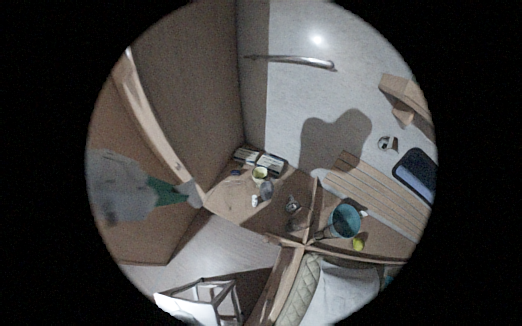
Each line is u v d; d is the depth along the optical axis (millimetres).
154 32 96
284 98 485
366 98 266
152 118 245
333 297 201
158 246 662
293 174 699
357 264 336
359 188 494
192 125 392
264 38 320
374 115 278
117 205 62
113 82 182
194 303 245
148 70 154
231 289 575
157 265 598
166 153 409
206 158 537
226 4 184
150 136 369
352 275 272
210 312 226
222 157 674
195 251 910
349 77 262
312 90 384
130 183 89
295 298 280
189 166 441
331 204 601
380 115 260
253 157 726
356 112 322
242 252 958
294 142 618
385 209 410
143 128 350
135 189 91
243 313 496
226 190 622
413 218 263
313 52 275
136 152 457
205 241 1002
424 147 159
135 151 449
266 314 280
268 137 721
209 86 390
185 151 399
